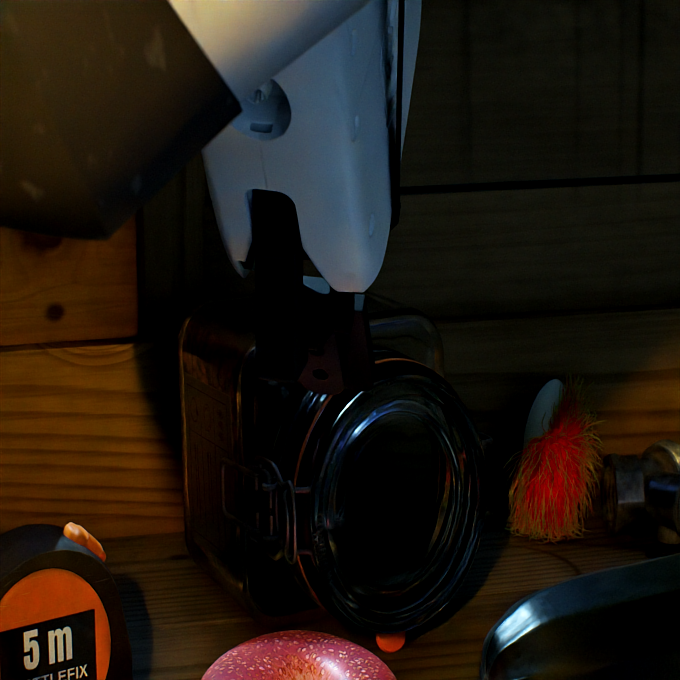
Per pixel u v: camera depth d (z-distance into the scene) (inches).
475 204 36.26
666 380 35.02
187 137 9.94
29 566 23.46
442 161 35.97
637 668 22.91
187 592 30.28
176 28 9.20
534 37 35.93
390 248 36.05
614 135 36.62
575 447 31.81
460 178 36.11
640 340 34.77
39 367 32.44
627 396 34.91
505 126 36.12
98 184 9.49
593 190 36.73
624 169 36.79
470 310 36.62
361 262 18.13
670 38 36.52
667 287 37.42
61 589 23.64
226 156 17.25
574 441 32.29
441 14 35.46
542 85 36.13
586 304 37.12
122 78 9.13
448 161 35.99
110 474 33.05
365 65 17.00
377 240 18.44
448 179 36.06
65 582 23.66
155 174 9.97
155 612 29.42
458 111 35.86
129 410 32.92
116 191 9.70
